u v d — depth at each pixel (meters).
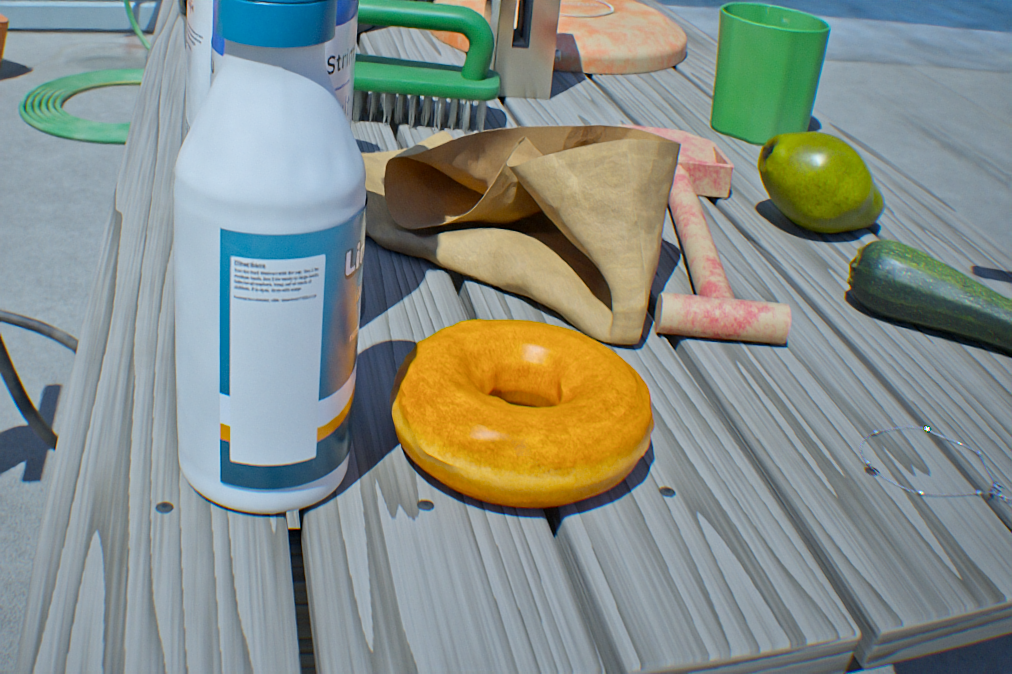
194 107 0.590
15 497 1.559
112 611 0.328
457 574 0.358
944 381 0.485
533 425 0.382
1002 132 3.647
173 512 0.378
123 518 0.372
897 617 0.334
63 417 0.428
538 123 0.809
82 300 2.146
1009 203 2.970
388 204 0.588
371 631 0.330
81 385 0.449
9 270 2.238
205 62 0.571
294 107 0.339
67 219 2.494
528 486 0.376
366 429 0.436
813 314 0.548
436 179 0.628
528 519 0.387
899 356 0.508
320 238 0.345
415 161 0.622
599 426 0.384
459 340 0.435
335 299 0.358
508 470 0.376
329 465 0.383
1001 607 0.337
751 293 0.568
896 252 0.534
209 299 0.352
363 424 0.439
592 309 0.519
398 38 1.011
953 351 0.513
